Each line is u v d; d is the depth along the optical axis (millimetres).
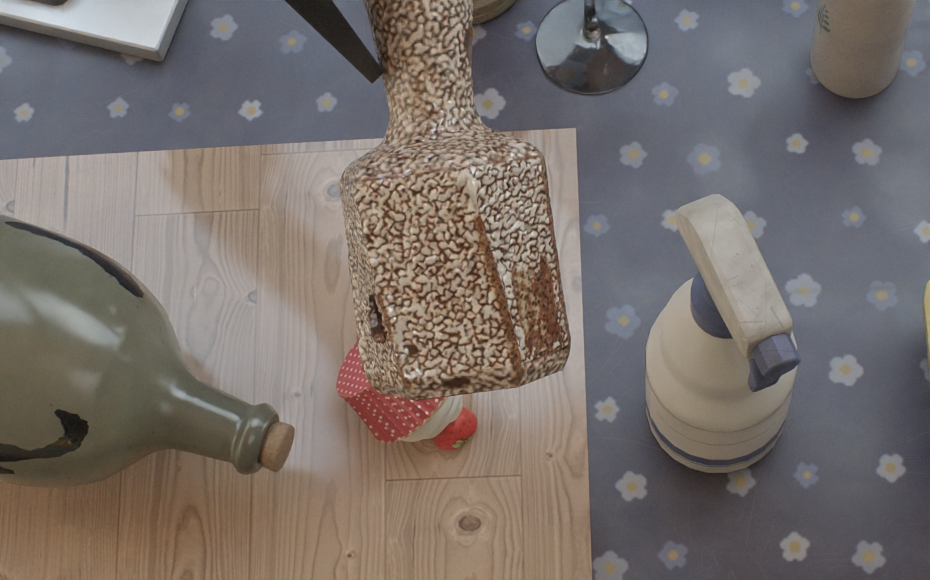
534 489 1058
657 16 1158
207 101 1168
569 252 1107
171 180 1150
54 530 1078
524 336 694
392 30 699
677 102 1136
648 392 1004
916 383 1058
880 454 1046
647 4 1162
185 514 1073
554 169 1127
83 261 1010
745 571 1030
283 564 1057
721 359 914
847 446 1049
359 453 1076
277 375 1098
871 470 1043
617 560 1040
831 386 1063
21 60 1193
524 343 695
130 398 992
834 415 1057
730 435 975
